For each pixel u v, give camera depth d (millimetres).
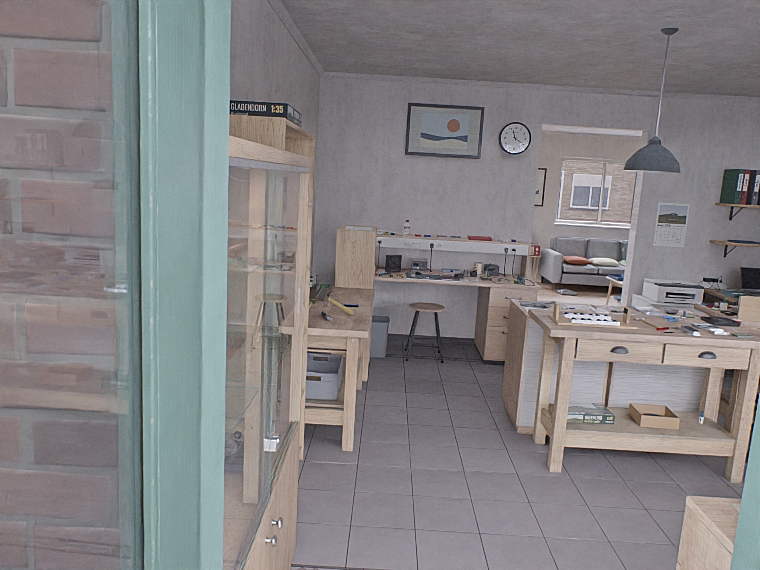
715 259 5804
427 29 3769
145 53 550
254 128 2216
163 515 651
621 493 3202
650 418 3464
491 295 5215
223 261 1000
